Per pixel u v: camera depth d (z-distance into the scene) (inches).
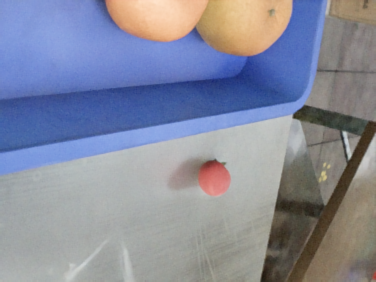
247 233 22.54
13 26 12.21
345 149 84.07
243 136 20.67
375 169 80.00
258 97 17.66
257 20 15.73
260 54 19.33
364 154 75.47
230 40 15.96
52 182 14.25
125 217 16.70
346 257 79.08
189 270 19.95
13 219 13.55
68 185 14.69
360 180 76.25
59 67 13.44
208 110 15.30
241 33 15.76
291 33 18.85
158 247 18.26
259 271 24.12
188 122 14.31
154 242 18.04
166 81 16.53
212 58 17.98
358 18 80.08
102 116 13.01
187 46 16.90
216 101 16.20
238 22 15.60
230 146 20.16
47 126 11.75
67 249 15.16
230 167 20.47
